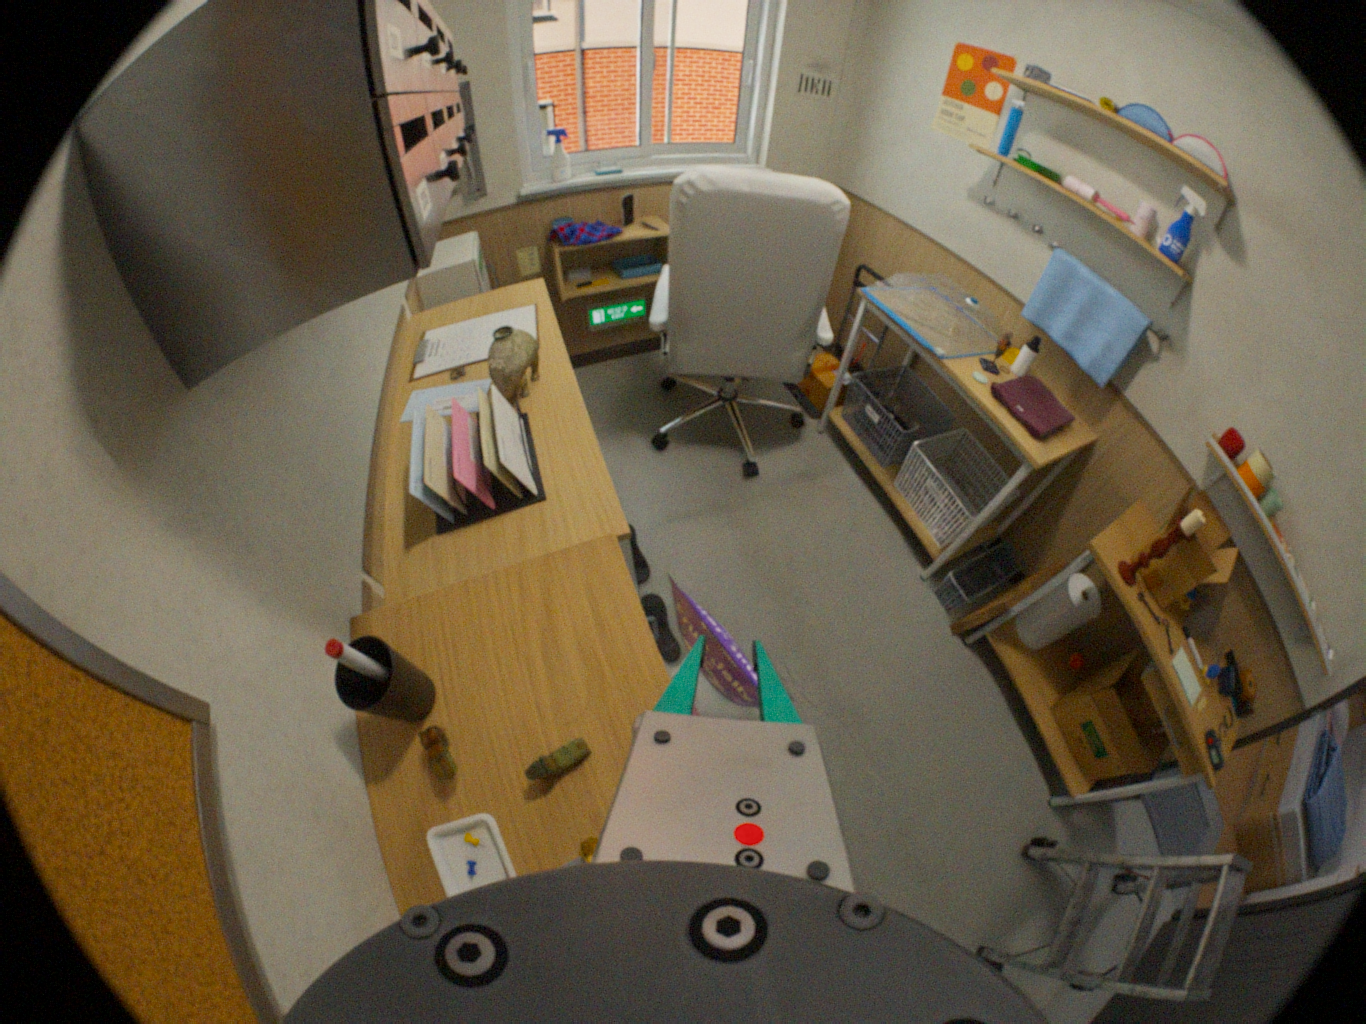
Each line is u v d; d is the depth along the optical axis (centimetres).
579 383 213.5
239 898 11.1
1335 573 31.1
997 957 75.1
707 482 182.6
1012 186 99.6
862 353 214.1
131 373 12.4
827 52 114.6
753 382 221.2
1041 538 144.4
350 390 57.4
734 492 180.7
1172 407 80.1
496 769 37.3
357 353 61.5
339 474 50.0
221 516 24.3
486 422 63.3
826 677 140.7
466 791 35.6
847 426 187.7
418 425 62.2
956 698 137.1
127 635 11.1
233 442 27.0
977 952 82.1
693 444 194.0
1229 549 66.1
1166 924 66.3
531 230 150.4
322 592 39.5
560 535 63.2
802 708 134.7
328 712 33.2
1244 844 71.0
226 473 25.6
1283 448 46.1
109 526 10.7
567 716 41.2
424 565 58.7
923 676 141.7
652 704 42.6
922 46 90.7
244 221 14.7
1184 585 69.1
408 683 34.6
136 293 10.8
